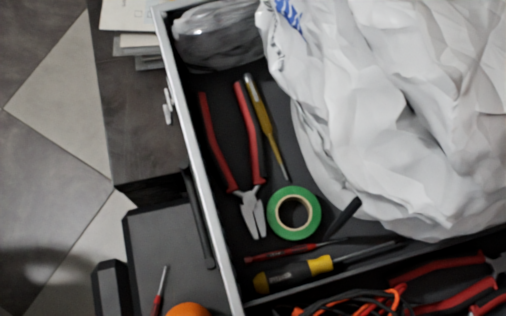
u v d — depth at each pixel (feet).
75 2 5.375
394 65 1.062
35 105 5.036
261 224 1.864
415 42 1.025
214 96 2.049
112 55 2.442
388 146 1.168
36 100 5.052
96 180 4.810
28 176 4.825
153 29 2.287
